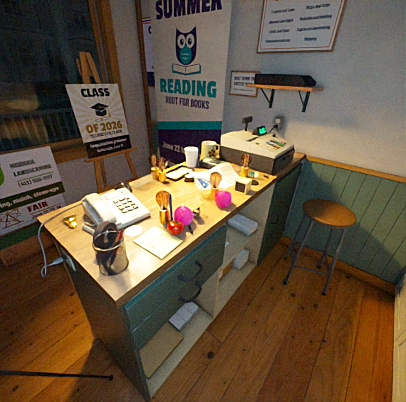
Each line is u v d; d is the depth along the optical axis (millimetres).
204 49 1670
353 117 1399
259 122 1806
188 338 1228
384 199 1455
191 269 828
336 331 1394
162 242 739
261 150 1266
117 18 2048
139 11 2127
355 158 1478
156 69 2050
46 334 1320
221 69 1644
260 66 1635
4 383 1110
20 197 1811
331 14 1273
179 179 1189
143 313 675
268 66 1600
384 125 1319
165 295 742
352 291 1661
